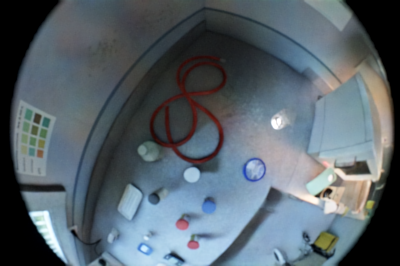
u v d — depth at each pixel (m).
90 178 0.359
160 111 0.495
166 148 0.461
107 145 0.406
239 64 0.537
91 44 0.172
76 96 0.212
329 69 0.352
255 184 0.417
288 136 0.451
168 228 0.384
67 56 0.123
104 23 0.162
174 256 0.337
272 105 0.484
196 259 0.337
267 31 0.441
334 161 0.247
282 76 0.519
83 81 0.214
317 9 0.138
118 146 0.468
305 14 0.212
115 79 0.329
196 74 0.529
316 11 0.152
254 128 0.465
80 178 0.303
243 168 0.418
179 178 0.434
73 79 0.178
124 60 0.318
